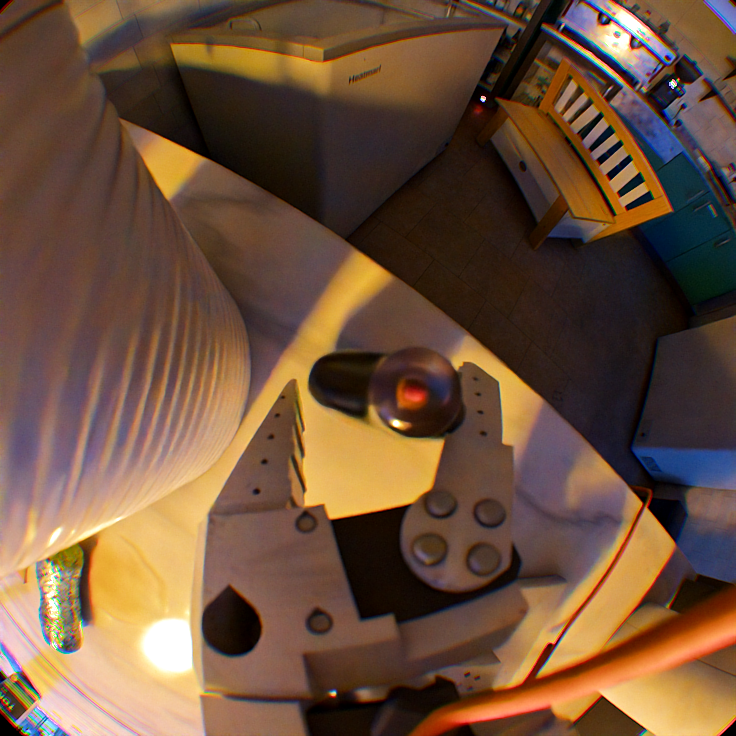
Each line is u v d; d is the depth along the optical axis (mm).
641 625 106
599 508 139
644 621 108
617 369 1301
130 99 391
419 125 833
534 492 135
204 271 79
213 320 78
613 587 132
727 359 726
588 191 1038
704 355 910
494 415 85
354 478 125
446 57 537
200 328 68
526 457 137
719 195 694
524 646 106
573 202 991
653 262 1572
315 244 140
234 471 69
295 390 102
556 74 877
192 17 291
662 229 1273
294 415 90
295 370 129
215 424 88
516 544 129
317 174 639
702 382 869
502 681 99
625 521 141
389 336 137
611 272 1422
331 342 133
